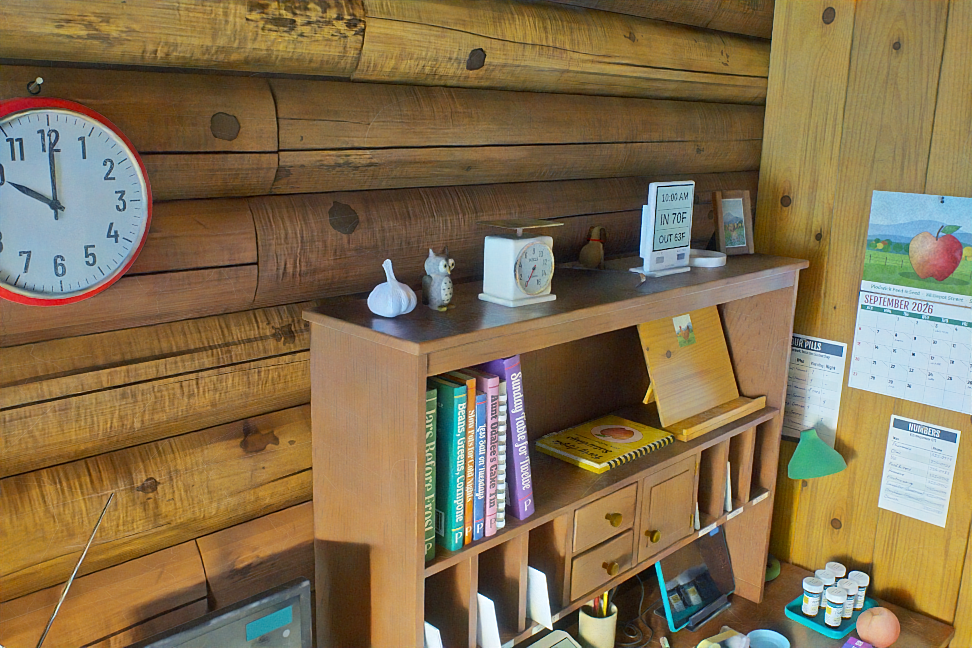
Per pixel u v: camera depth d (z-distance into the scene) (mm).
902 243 1810
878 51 1792
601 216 1635
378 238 1267
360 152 1216
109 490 1052
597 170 1626
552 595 1380
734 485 1775
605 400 1724
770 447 1819
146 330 1070
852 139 1856
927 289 1788
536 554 1393
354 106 1204
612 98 1632
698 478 1605
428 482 1117
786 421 2056
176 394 1089
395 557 1135
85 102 950
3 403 944
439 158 1325
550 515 1295
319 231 1193
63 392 988
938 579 1860
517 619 1293
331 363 1175
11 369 956
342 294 1272
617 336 1713
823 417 1989
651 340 1652
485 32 1346
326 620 1283
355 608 1222
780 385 1783
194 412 1116
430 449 1108
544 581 1275
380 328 1086
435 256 1179
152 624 1121
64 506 1017
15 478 991
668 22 1733
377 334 1072
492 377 1178
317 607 1297
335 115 1183
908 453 1863
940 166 1740
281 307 1204
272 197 1161
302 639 1038
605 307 1269
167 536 1125
